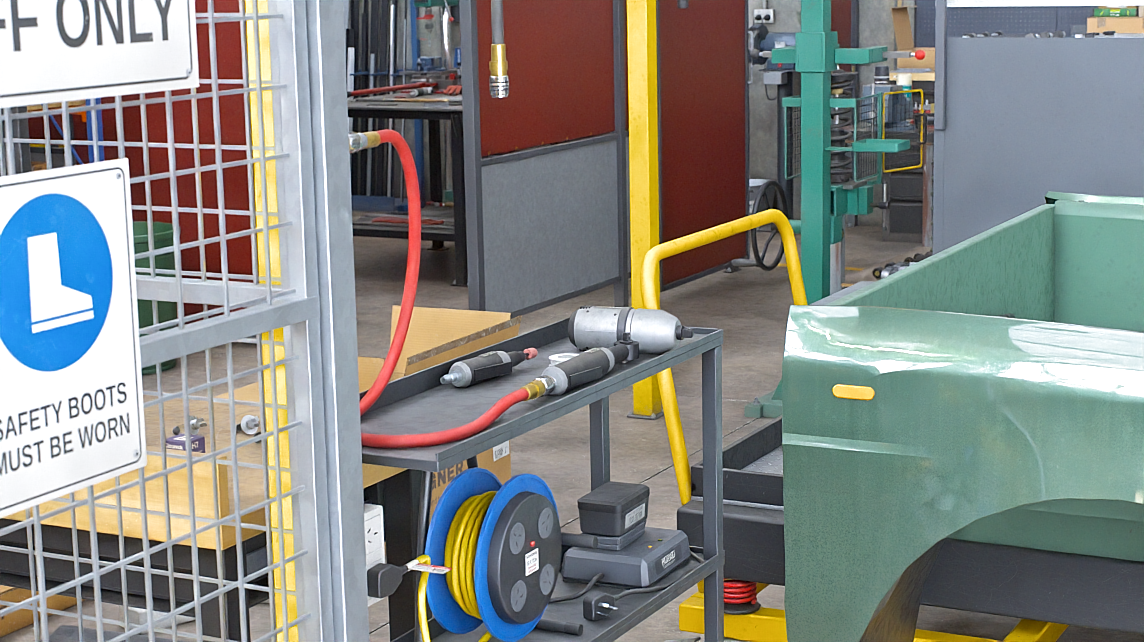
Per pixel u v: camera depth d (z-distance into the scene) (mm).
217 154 2050
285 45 2144
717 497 3133
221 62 8123
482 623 2878
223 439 2923
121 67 1864
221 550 2557
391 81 12788
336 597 2274
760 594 4992
